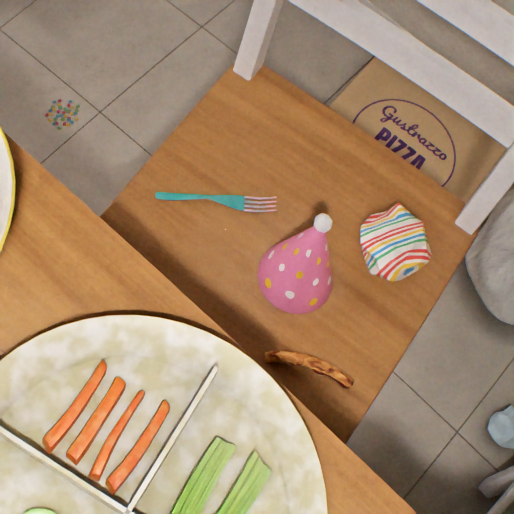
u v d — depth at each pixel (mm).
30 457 723
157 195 1123
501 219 1456
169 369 747
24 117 1682
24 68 1717
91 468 721
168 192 1127
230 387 738
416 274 1105
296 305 1069
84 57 1726
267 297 1084
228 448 722
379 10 1675
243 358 722
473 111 984
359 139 1162
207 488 710
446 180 1608
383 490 723
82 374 744
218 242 1108
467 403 1526
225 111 1167
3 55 1726
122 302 768
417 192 1141
